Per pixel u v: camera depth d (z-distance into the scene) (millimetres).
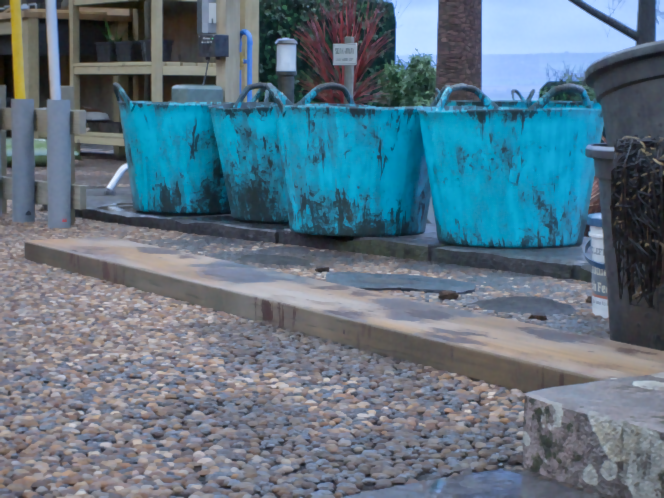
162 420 1936
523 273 3541
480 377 2225
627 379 1805
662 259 2270
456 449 1809
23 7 9349
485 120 3654
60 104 4545
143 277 3179
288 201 4080
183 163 4616
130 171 4742
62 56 10151
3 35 9668
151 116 4608
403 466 1711
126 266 3250
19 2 4767
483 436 1863
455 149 3702
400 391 2142
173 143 4604
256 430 1886
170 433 1862
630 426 1588
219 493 1584
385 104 17580
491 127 3655
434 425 1916
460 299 3089
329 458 1746
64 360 2357
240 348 2490
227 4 6679
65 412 1987
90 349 2458
